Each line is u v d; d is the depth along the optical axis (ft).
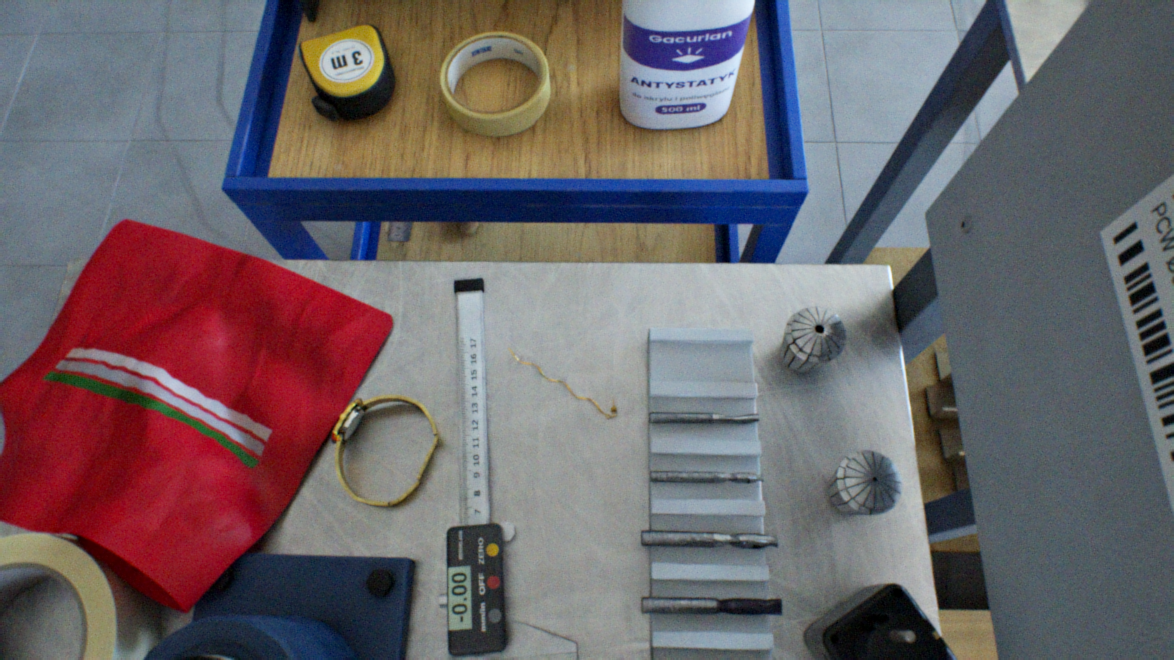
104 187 5.093
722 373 1.360
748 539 1.232
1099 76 0.822
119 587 1.183
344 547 1.294
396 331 1.443
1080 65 0.856
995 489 1.037
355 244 2.852
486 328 1.440
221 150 5.179
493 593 1.208
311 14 2.135
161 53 5.518
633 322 1.437
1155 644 0.726
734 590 1.222
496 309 1.454
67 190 5.092
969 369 1.117
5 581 1.215
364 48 1.944
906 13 5.478
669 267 1.478
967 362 1.123
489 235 2.930
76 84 5.434
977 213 1.097
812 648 1.186
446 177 1.953
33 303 4.778
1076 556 0.854
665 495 1.281
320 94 1.942
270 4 2.101
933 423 3.673
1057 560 0.890
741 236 4.824
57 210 5.034
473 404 1.362
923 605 1.235
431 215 1.978
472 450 1.329
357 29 1.970
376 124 2.022
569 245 2.905
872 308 1.435
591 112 2.018
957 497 2.596
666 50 1.703
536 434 1.360
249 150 1.949
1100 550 0.812
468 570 1.223
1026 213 0.967
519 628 1.213
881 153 5.032
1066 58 0.883
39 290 4.811
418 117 2.027
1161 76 0.728
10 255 4.914
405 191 1.868
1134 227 0.763
